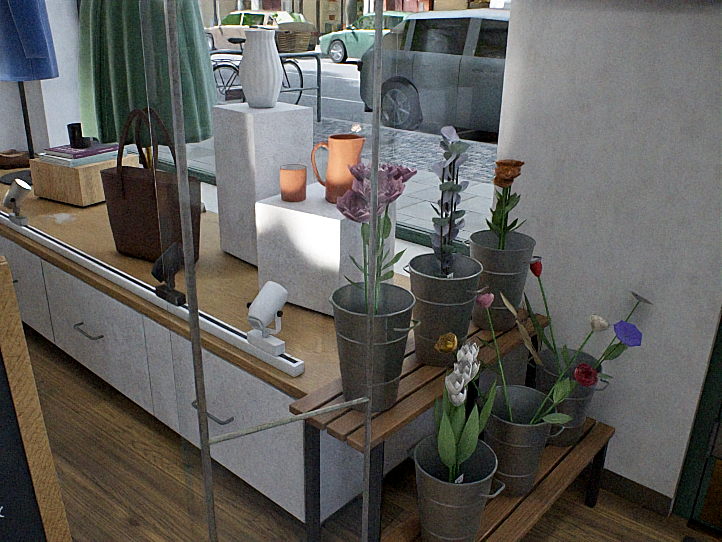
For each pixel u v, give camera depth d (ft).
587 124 5.436
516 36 5.646
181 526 5.694
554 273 6.011
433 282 4.789
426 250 7.937
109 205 7.348
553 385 5.341
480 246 5.431
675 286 5.301
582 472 6.362
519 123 5.848
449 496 4.101
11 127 12.738
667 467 5.758
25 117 10.569
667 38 4.849
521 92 5.755
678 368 5.461
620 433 5.984
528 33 5.566
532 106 5.721
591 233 5.668
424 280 4.827
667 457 5.733
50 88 12.197
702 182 4.955
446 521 4.211
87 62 7.861
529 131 5.804
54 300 7.823
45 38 9.633
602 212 5.551
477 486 4.082
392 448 6.034
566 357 4.862
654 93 5.017
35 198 9.789
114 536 5.560
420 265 5.226
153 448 6.708
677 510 5.904
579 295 5.900
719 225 4.954
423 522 4.376
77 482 6.189
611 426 5.873
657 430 5.732
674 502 5.904
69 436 6.858
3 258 4.053
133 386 6.952
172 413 6.502
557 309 6.088
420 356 5.174
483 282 5.556
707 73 4.732
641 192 5.286
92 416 7.208
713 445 5.495
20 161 11.603
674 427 5.618
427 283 4.820
